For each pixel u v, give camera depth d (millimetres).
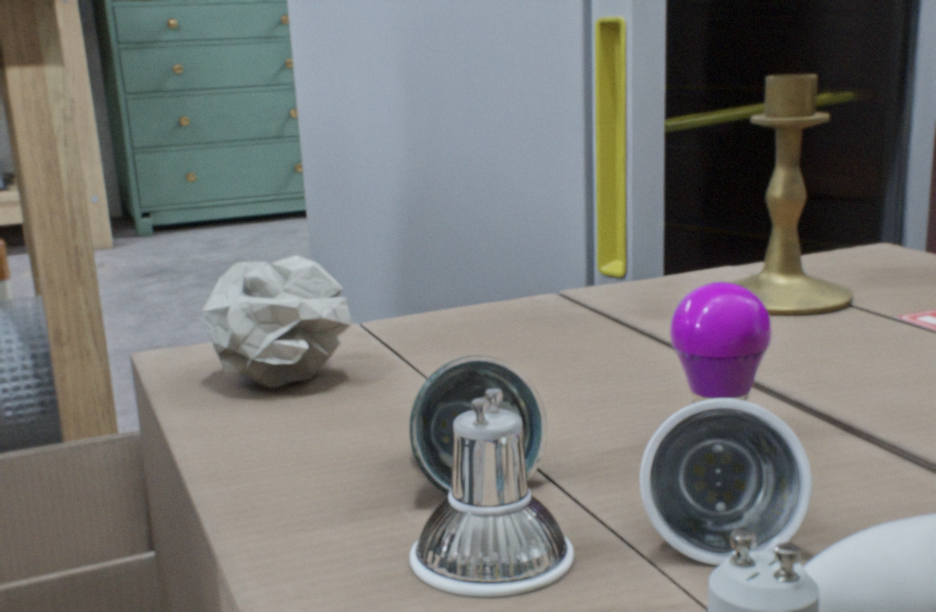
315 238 1244
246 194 4063
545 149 965
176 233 4003
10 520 1155
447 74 1034
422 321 772
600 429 565
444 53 1031
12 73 1155
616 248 947
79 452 1166
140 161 3905
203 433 582
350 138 1159
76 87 3630
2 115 4152
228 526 475
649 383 627
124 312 2965
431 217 1094
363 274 1194
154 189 3943
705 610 398
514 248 1019
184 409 618
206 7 3867
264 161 4059
